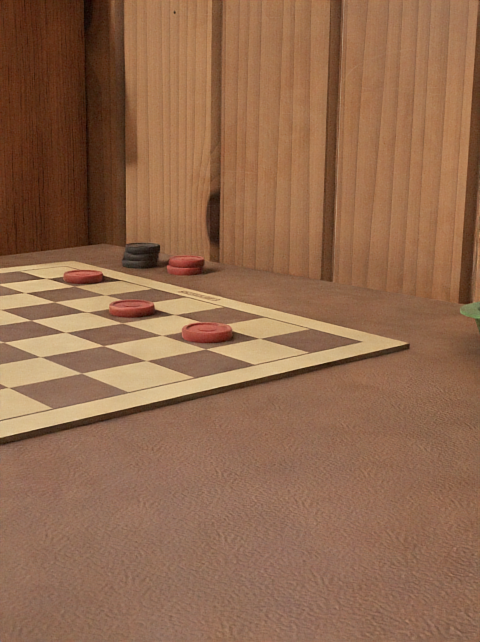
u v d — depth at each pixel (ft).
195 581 0.958
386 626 0.881
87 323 2.002
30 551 1.016
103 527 1.075
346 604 0.919
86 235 3.394
